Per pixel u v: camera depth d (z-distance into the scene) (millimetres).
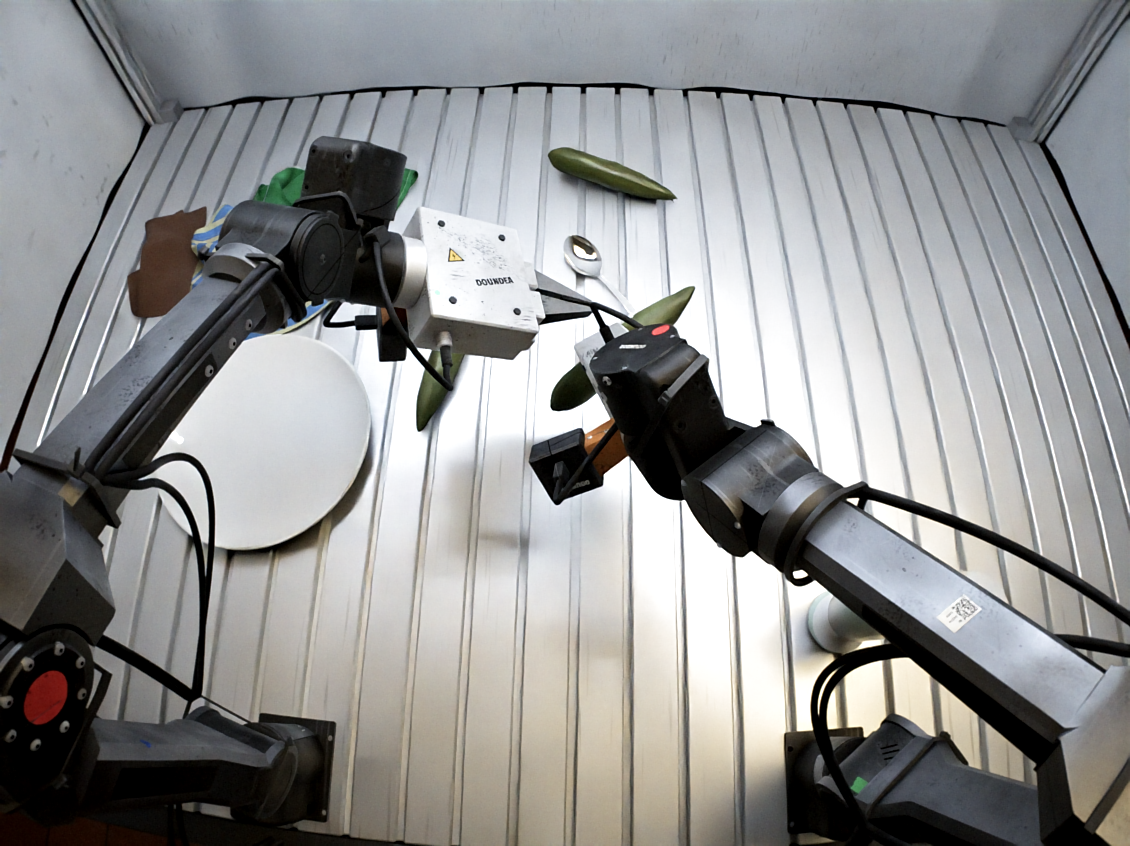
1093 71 782
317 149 399
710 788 555
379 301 463
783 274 793
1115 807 180
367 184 420
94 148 825
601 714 585
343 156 398
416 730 578
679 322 763
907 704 581
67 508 235
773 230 823
